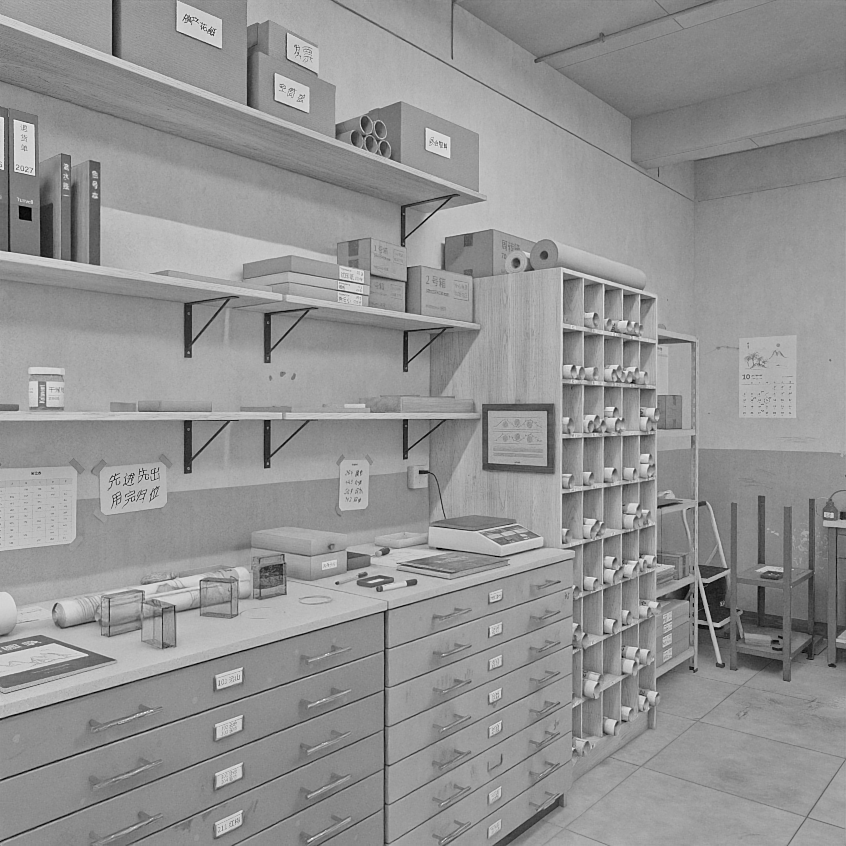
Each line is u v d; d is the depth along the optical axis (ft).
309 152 7.948
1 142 5.512
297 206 8.672
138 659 5.008
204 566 7.773
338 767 6.177
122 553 7.104
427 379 10.422
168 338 7.451
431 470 10.423
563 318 9.785
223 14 6.767
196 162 7.676
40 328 6.531
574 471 9.692
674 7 10.938
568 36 11.786
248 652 5.498
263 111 7.202
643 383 10.688
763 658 14.628
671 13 11.102
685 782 9.682
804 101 13.137
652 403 11.298
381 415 8.467
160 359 7.387
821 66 12.776
